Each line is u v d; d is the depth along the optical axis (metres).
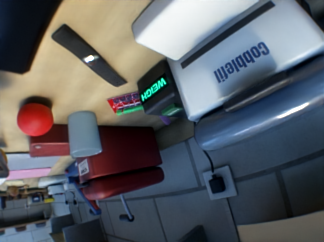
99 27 0.140
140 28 0.137
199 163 0.467
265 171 0.343
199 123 0.173
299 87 0.105
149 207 0.603
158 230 0.567
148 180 0.408
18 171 0.524
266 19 0.119
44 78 0.173
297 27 0.102
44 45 0.131
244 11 0.133
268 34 0.120
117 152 0.377
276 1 0.111
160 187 0.568
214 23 0.142
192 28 0.143
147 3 0.131
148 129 0.485
